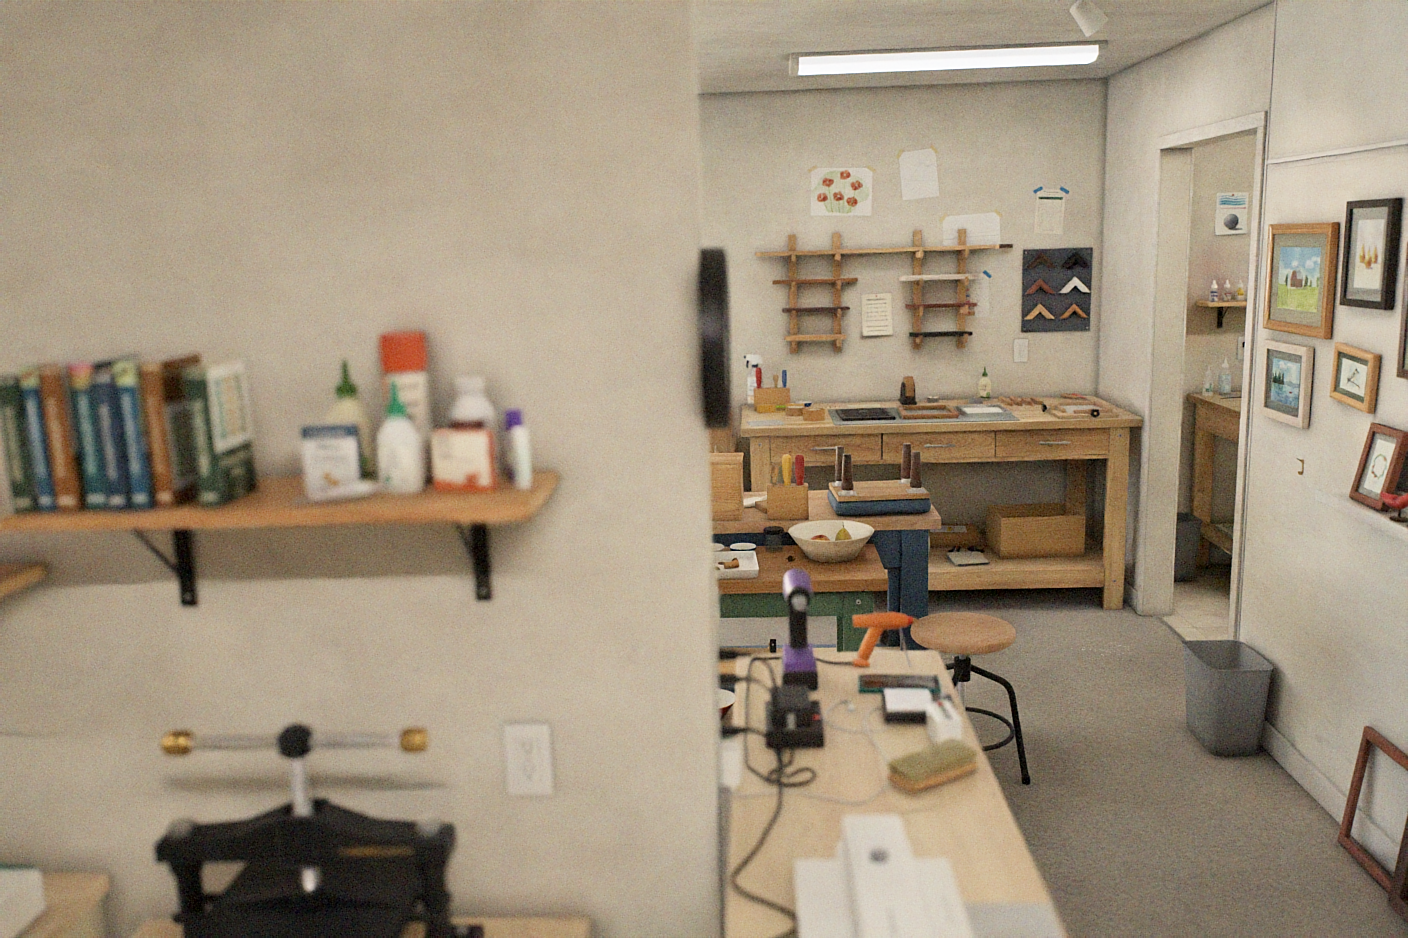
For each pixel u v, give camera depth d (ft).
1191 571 18.591
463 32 5.018
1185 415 19.105
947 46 14.565
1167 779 12.026
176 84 5.111
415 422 5.110
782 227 18.784
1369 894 9.860
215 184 5.189
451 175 5.138
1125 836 10.929
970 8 12.137
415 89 5.073
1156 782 11.969
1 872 5.447
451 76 5.056
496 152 5.111
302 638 5.594
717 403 5.145
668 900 5.786
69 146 5.183
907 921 4.362
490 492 4.939
